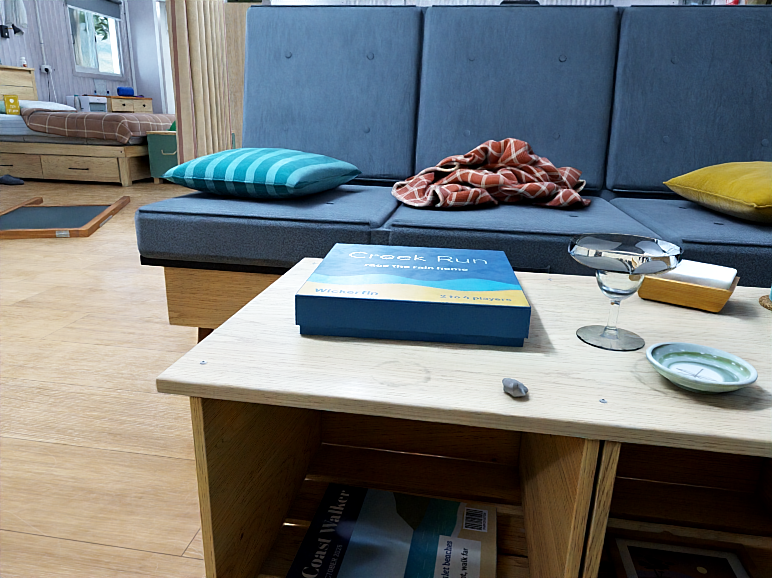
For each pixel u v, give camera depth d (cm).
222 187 140.2
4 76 559.0
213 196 148.9
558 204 139.5
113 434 114.0
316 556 76.3
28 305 185.8
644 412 48.7
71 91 671.5
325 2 829.5
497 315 60.6
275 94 187.3
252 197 142.3
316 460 100.5
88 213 330.1
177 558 83.0
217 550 61.2
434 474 97.5
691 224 127.2
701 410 49.3
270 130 188.9
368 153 184.7
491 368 56.4
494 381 53.7
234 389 51.5
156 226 132.4
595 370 56.7
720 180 132.4
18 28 563.8
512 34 174.5
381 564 75.3
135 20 759.2
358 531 81.1
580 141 174.5
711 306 74.3
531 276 89.8
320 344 61.1
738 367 54.3
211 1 376.3
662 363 56.2
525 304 60.8
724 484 94.8
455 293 63.9
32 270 225.1
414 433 101.3
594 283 86.9
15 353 149.7
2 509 92.0
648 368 57.5
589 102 173.1
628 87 171.3
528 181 147.1
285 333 63.9
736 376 53.6
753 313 75.1
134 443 111.1
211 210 131.4
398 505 86.8
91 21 701.3
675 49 168.5
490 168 152.3
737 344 64.4
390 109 182.2
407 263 76.2
